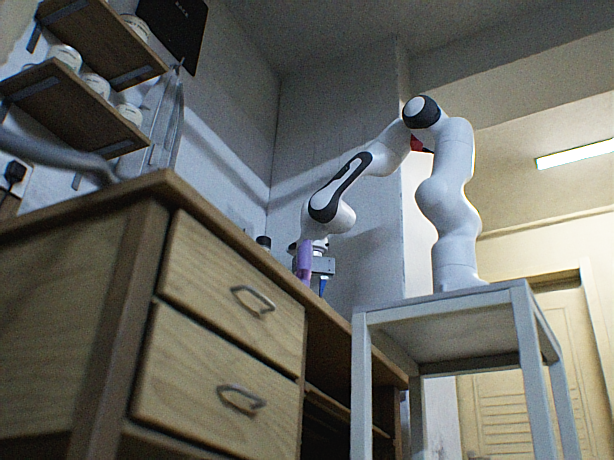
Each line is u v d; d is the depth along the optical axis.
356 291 2.095
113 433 0.817
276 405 1.147
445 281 1.451
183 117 2.032
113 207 1.039
